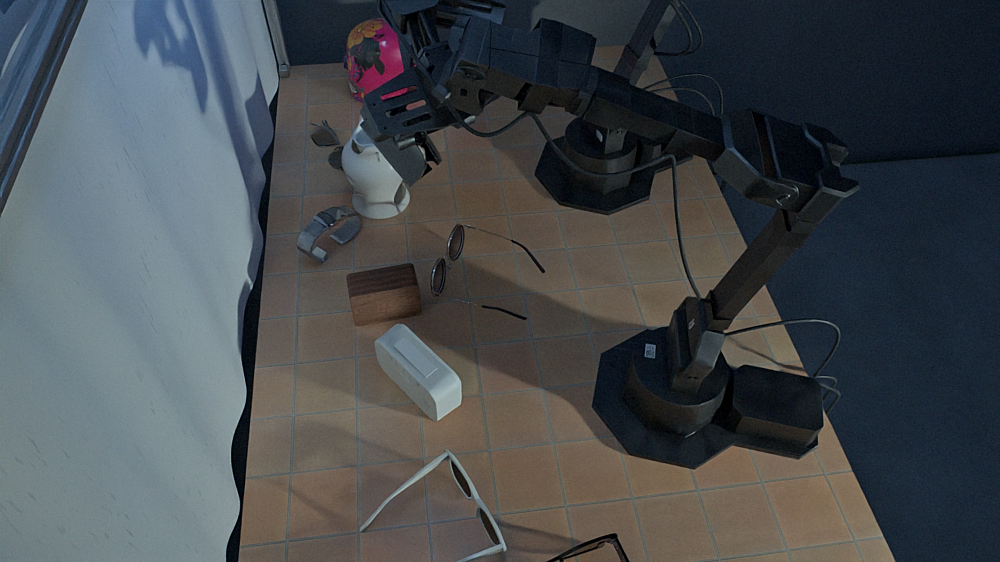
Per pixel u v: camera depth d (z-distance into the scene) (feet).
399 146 2.474
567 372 3.472
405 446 3.216
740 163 2.173
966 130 7.962
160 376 2.302
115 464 1.942
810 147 2.307
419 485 3.103
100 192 2.066
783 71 7.049
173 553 2.289
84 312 1.846
